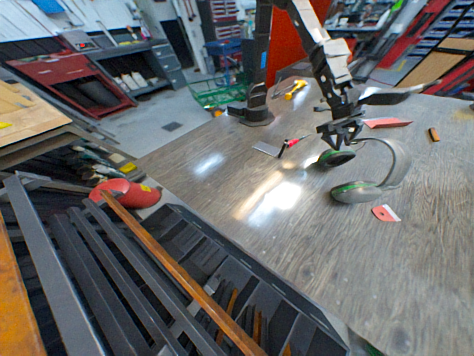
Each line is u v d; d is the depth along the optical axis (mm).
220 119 656
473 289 247
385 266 273
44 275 248
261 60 398
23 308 220
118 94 2509
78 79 2095
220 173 444
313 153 483
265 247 304
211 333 501
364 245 298
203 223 1040
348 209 350
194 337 344
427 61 1073
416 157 450
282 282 817
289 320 610
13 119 655
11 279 245
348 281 262
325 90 271
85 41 1771
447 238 299
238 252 868
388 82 2677
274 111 681
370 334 219
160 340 343
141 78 2531
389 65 3148
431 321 225
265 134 565
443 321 225
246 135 567
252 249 303
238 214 355
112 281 545
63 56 1607
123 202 935
